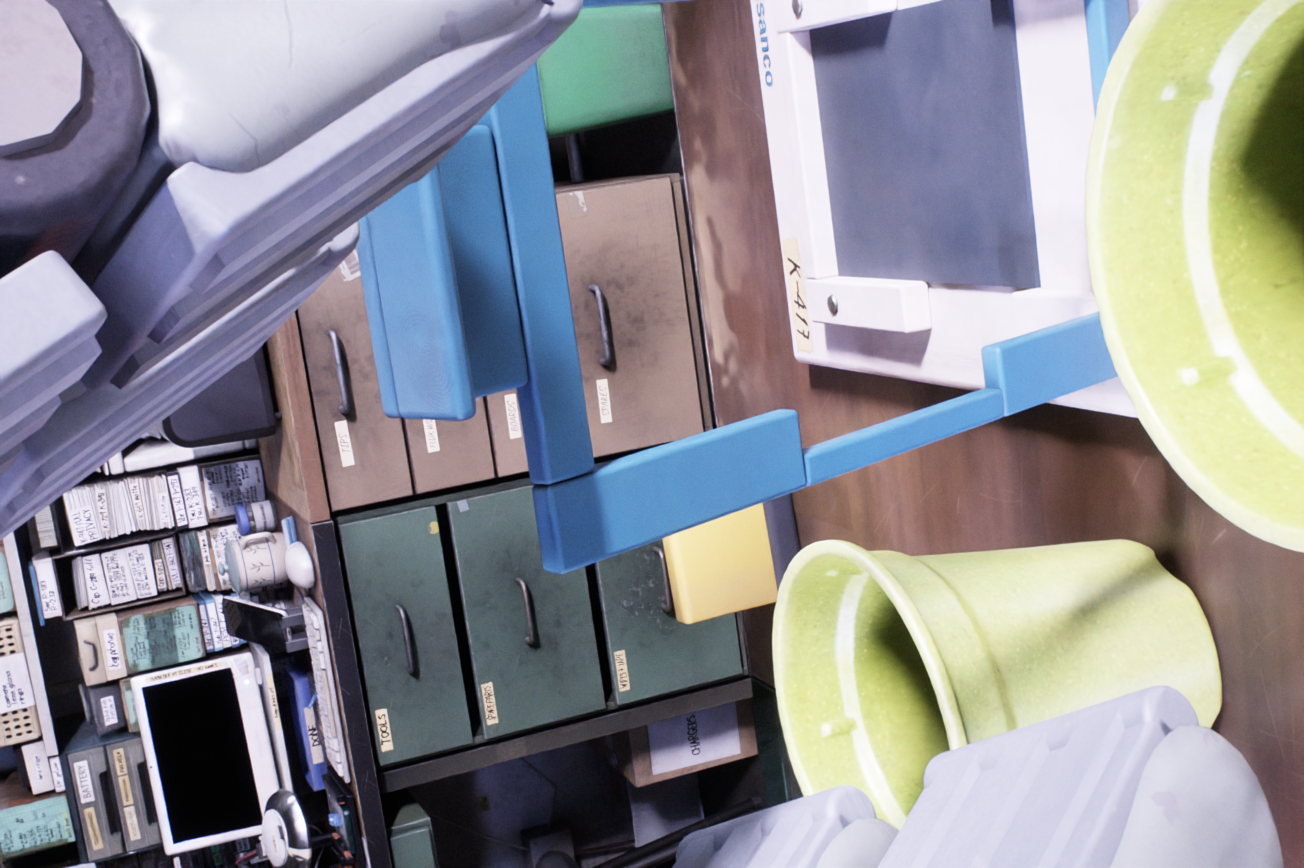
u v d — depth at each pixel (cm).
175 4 7.9
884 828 11.9
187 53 7.8
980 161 47.1
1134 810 9.3
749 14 61.0
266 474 304.0
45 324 7.0
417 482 276.8
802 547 65.3
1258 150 30.6
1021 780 10.1
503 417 280.6
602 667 311.6
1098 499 47.1
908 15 49.1
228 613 292.9
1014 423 50.2
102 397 10.1
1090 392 44.7
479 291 26.4
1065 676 41.3
